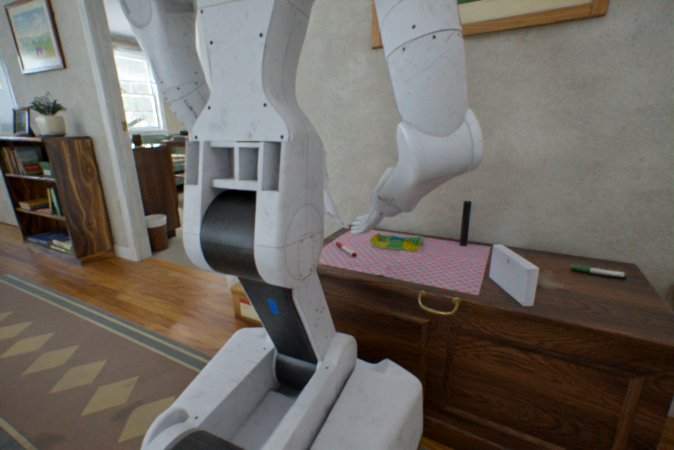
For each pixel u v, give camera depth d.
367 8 1.269
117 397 1.255
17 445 1.084
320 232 0.608
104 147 2.328
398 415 0.704
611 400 0.797
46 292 2.059
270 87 0.504
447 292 0.910
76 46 2.176
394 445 0.667
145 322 1.728
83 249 2.406
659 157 0.997
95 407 1.214
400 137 0.463
